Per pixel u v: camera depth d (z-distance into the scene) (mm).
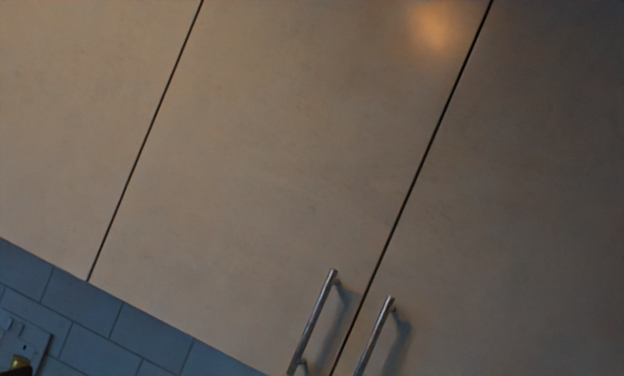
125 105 2523
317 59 2421
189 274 2477
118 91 2528
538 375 2294
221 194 2464
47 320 2916
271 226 2435
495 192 2324
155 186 2501
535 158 2306
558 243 2291
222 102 2469
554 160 2297
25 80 2583
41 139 2569
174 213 2489
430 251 2352
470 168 2337
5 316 2934
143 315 2854
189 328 2473
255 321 2438
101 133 2535
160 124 2502
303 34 2429
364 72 2395
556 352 2287
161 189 2497
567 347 2282
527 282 2304
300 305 2415
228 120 2465
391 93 2381
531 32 2315
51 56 2569
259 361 2434
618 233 2264
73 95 2553
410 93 2371
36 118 2574
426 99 2363
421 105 2365
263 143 2444
